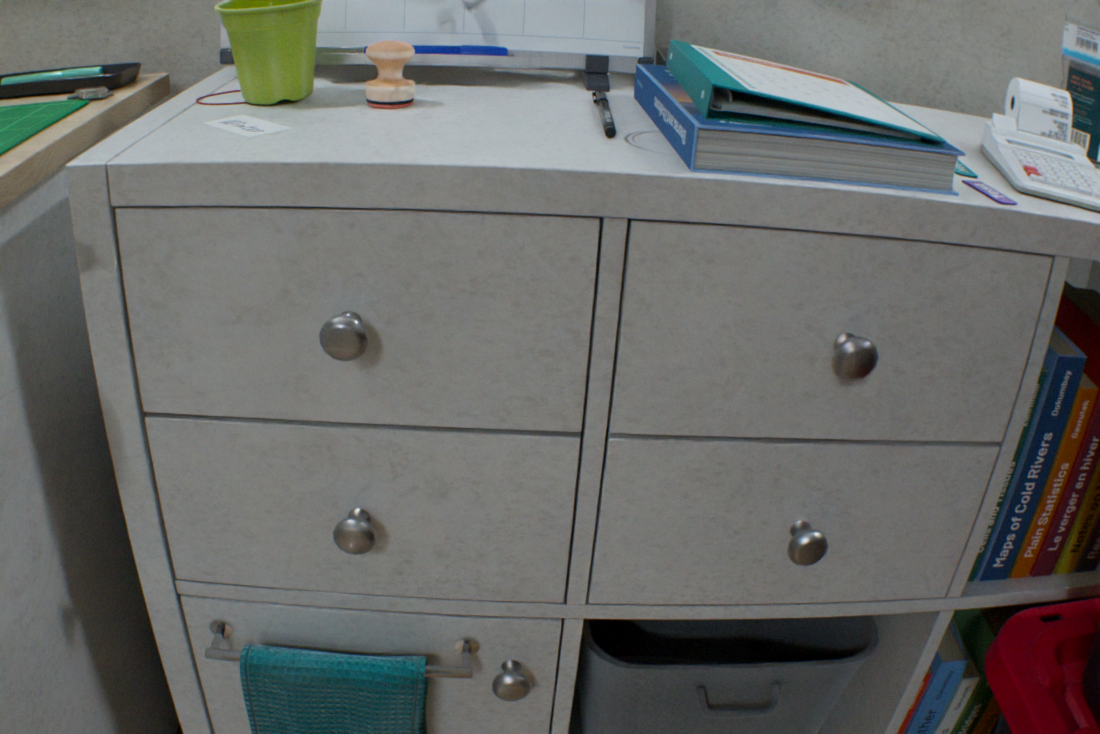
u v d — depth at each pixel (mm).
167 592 741
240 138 623
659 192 574
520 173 571
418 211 587
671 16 932
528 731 814
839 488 681
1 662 590
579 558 715
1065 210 585
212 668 787
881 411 648
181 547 720
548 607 740
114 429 665
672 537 703
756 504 688
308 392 649
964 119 879
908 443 665
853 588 729
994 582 753
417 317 621
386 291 612
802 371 634
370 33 827
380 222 590
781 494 683
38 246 669
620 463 672
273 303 618
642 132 672
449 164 569
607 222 588
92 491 794
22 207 635
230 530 710
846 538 704
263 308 620
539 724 809
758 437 660
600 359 634
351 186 576
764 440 666
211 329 628
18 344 641
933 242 588
